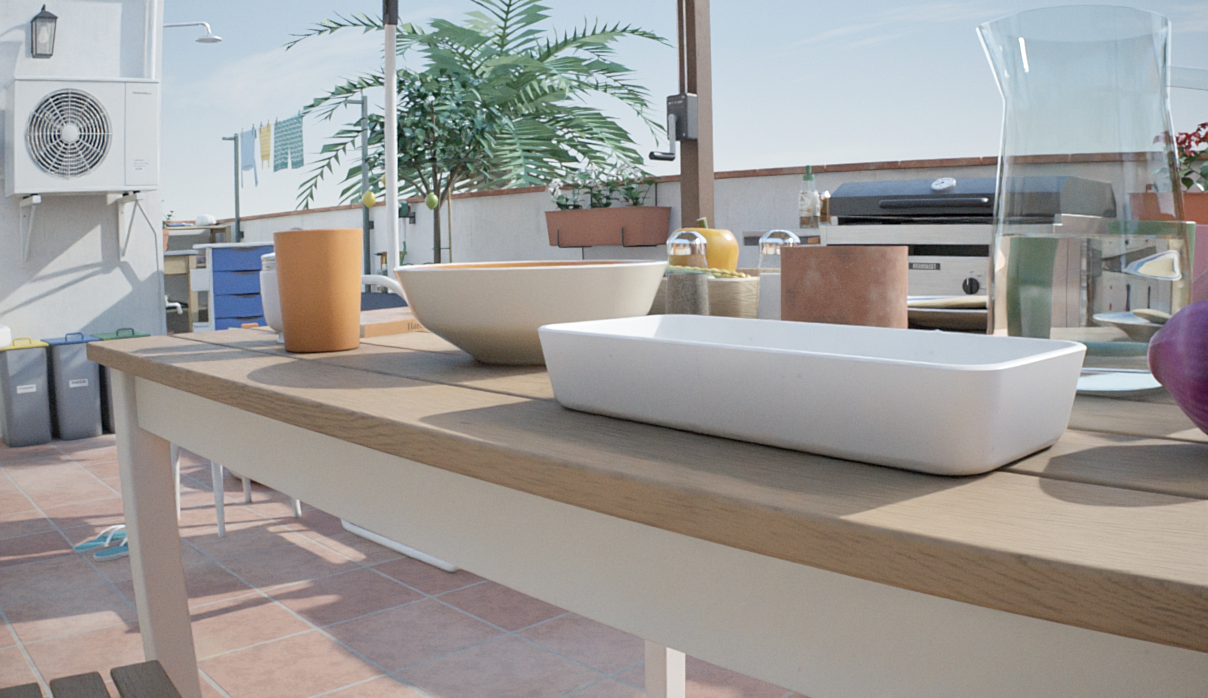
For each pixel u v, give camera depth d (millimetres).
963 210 2321
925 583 257
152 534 854
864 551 270
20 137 3747
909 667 293
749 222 3590
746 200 3590
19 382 3814
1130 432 377
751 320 492
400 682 1757
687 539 358
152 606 854
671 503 323
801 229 2676
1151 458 329
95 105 4184
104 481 3272
